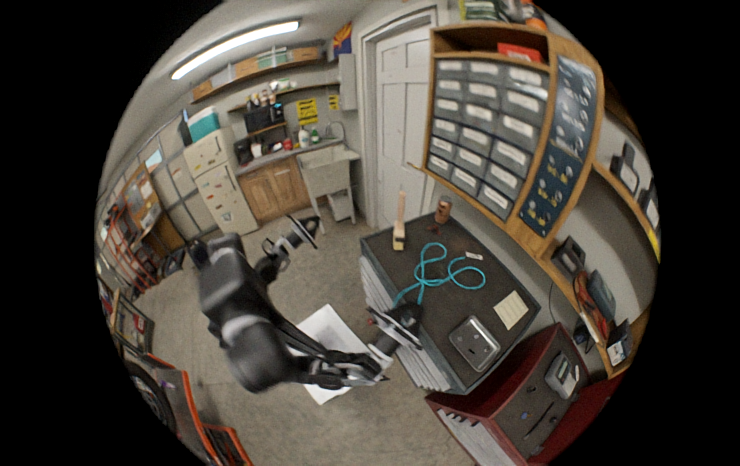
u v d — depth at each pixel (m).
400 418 0.786
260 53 0.895
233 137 1.543
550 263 0.306
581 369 0.178
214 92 0.917
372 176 1.667
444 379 0.402
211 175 1.334
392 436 0.674
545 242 0.297
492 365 0.361
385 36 0.625
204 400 0.520
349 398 0.906
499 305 0.495
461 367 0.373
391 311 0.365
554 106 0.147
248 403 0.712
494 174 0.390
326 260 1.805
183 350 0.806
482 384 0.468
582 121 0.100
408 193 1.330
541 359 0.298
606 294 0.150
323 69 1.574
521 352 0.457
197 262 1.477
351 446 0.602
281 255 0.534
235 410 0.609
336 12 0.494
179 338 0.882
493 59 0.196
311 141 2.030
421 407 0.838
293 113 1.859
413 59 0.646
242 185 1.684
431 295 0.547
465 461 0.372
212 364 0.856
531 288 0.518
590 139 0.103
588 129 0.096
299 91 1.672
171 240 1.585
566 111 0.124
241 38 0.354
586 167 0.142
